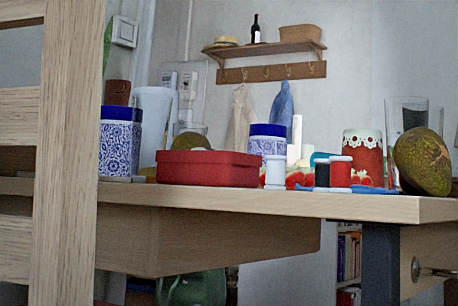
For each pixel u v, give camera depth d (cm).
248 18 430.7
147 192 71.9
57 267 40.3
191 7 461.5
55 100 42.9
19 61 132.4
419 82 350.5
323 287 235.7
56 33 43.9
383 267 58.1
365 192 72.0
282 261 248.0
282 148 116.1
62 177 41.3
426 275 71.0
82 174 42.9
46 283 40.7
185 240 81.7
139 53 167.2
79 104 43.2
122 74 161.9
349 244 253.4
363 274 58.9
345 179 63.8
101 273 149.3
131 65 164.9
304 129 383.3
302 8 407.9
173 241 79.4
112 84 124.4
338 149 367.2
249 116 396.9
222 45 402.4
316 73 386.8
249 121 395.5
